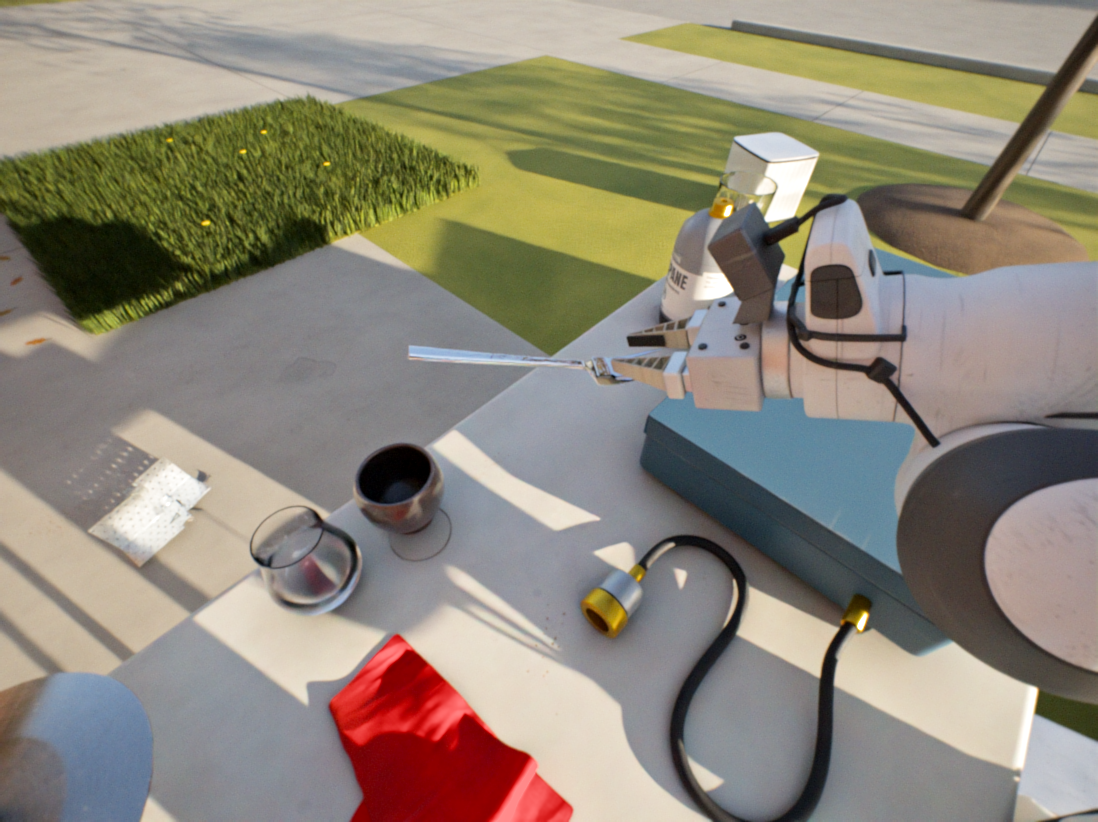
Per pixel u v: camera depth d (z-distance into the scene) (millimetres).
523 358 345
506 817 328
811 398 283
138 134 2911
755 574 474
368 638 426
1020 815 389
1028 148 2186
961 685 411
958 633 188
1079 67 1968
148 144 2770
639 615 445
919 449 267
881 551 388
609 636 420
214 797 350
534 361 348
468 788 344
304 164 2631
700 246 607
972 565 173
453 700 386
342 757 367
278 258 2095
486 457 563
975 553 172
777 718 392
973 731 389
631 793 357
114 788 275
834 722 391
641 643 428
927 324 244
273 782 356
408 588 457
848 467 444
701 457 463
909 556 198
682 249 629
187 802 347
